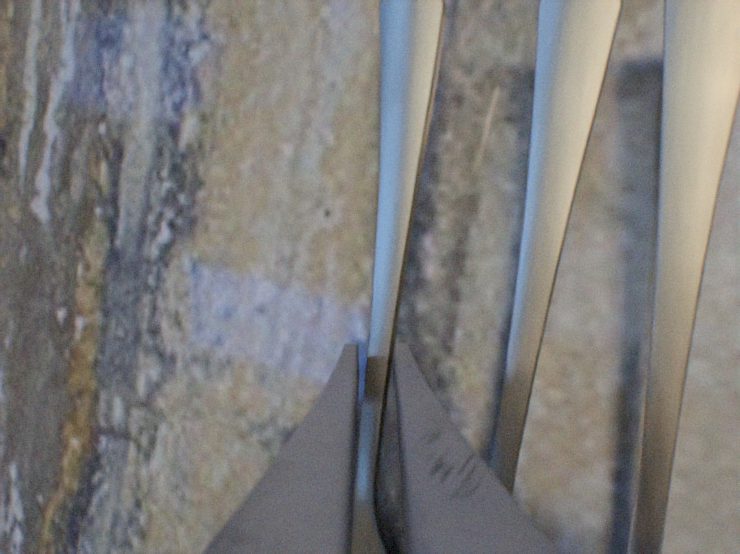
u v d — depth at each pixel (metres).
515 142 0.139
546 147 0.113
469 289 0.144
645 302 0.127
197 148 0.182
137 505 0.192
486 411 0.142
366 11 0.156
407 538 0.086
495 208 0.141
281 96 0.168
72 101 0.206
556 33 0.108
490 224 0.142
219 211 0.178
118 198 0.196
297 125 0.166
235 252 0.175
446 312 0.146
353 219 0.158
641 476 0.113
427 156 0.149
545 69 0.111
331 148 0.161
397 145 0.127
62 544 0.208
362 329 0.157
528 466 0.138
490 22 0.142
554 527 0.135
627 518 0.128
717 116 0.100
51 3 0.211
